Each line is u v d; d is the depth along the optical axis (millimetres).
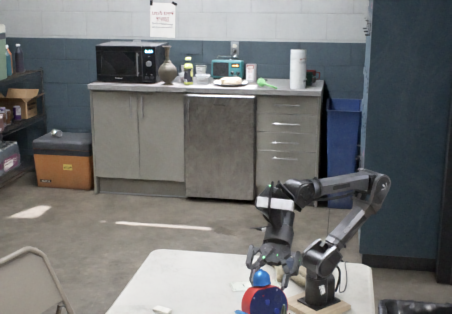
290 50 5381
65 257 4149
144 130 5184
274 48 5401
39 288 2245
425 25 3614
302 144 4979
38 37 5753
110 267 4002
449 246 3733
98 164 5327
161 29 5533
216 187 5147
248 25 5394
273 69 5444
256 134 5025
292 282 2076
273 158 5002
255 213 4956
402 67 3690
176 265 2202
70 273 3918
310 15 5285
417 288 3728
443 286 3753
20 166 6090
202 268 2179
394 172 3841
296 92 4851
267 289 1650
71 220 4804
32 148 6023
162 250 2327
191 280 2090
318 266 1832
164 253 2301
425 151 3779
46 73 5821
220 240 4429
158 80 5199
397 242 3940
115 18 5585
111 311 1890
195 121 5048
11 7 5732
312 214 4936
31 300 2199
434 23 3603
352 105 5340
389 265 3984
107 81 5293
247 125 4980
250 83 5192
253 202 5209
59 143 5456
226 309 1903
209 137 5058
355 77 5338
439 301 3575
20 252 2220
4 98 5559
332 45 5310
